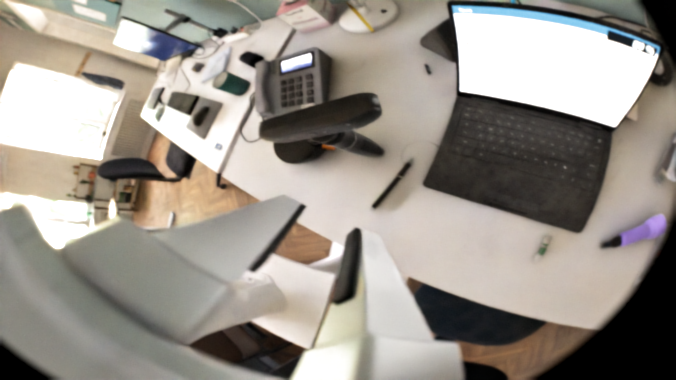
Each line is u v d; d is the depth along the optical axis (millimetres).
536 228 191
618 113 97
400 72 414
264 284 429
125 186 3257
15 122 1783
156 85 1721
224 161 714
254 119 662
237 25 1029
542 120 218
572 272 106
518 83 215
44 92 2154
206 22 1047
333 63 533
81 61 2304
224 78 726
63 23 1784
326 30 584
